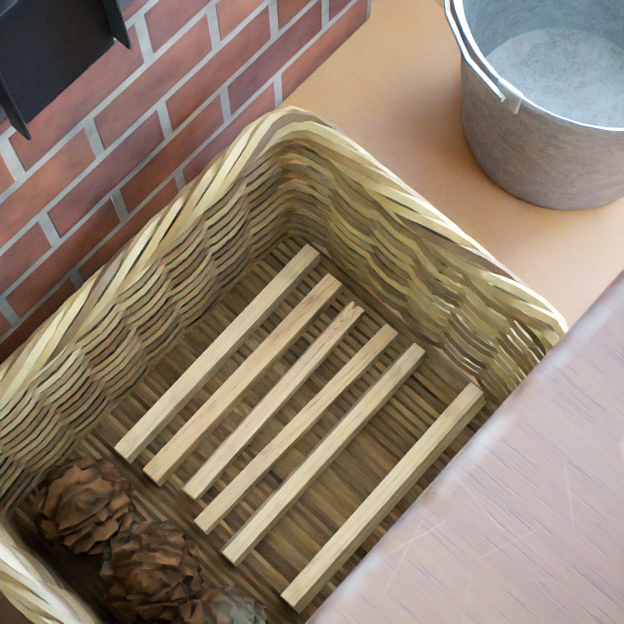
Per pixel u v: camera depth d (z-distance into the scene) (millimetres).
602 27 1176
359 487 1050
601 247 1125
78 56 737
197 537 1040
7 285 974
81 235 1018
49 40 701
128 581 951
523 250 1125
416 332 1092
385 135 1160
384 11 1201
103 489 978
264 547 1038
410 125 1163
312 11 1075
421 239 943
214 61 990
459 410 1049
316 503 1048
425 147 1156
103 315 918
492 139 1057
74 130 887
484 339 1007
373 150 1156
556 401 299
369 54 1187
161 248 913
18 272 973
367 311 1100
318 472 1041
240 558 1020
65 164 912
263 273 1110
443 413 1050
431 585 286
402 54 1187
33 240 955
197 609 953
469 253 891
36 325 1072
